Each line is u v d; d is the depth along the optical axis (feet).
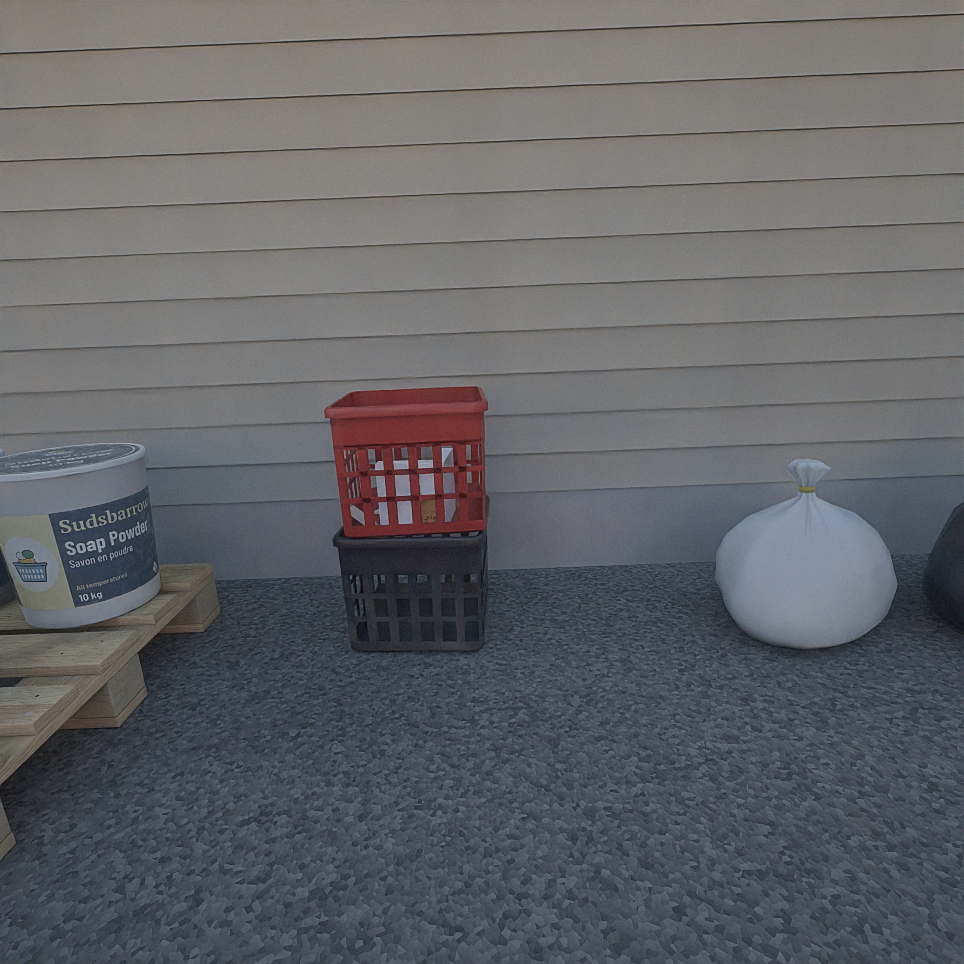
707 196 4.708
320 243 4.774
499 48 4.409
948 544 4.099
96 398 5.131
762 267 4.853
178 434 5.227
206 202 4.680
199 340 4.983
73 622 3.780
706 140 4.597
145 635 3.831
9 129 4.535
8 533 3.557
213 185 4.652
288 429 5.222
